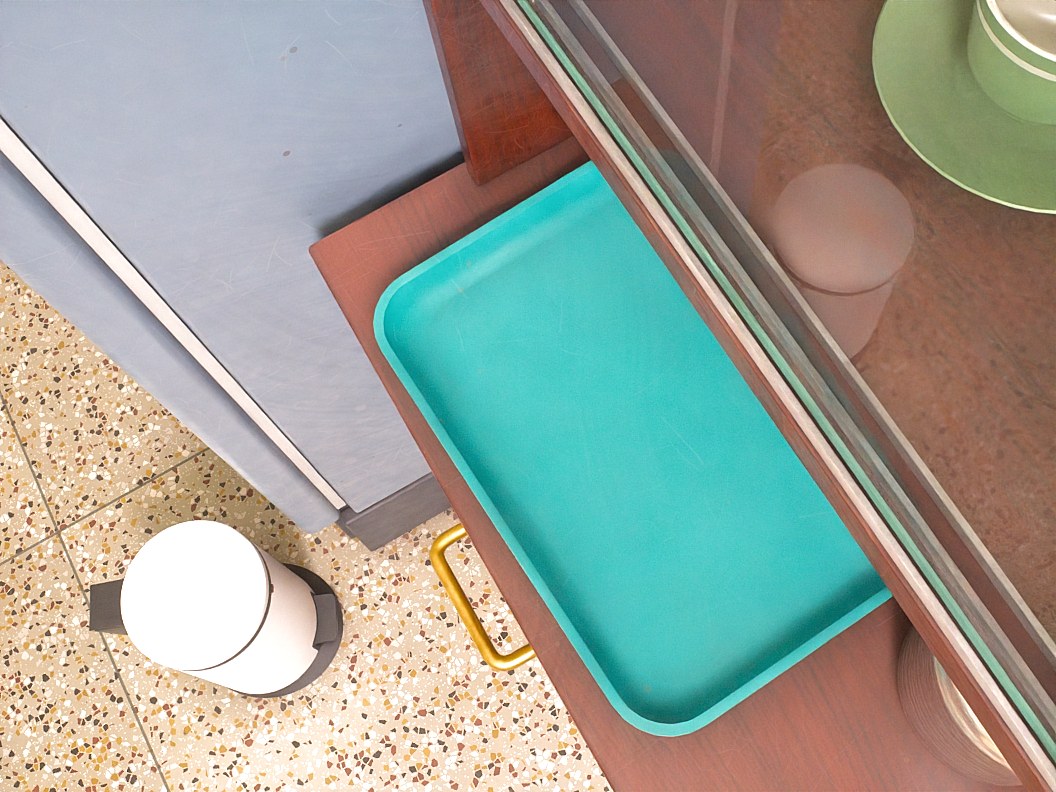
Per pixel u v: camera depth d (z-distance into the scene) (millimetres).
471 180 851
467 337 806
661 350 790
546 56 504
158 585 1351
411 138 859
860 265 467
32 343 1789
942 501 424
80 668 1609
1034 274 459
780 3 513
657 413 775
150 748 1563
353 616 1603
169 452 1708
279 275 921
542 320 805
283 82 738
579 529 753
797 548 737
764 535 742
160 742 1565
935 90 481
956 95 483
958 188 475
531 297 812
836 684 709
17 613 1643
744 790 693
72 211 749
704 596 732
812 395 450
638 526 750
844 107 492
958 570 415
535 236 825
